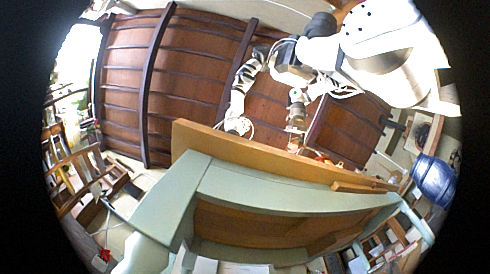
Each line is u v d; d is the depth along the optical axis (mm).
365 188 347
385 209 521
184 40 1836
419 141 720
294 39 434
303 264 1557
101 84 1316
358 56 93
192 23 1672
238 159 302
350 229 533
